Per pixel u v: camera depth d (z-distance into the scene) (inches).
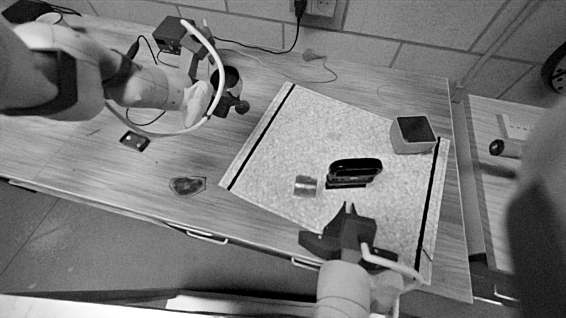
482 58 28.07
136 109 28.60
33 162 24.91
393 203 23.06
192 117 15.72
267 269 52.16
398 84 31.26
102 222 56.70
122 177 24.21
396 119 23.70
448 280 19.96
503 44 26.84
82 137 26.53
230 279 51.10
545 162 3.07
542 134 3.47
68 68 9.42
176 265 52.32
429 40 28.48
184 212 22.52
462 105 33.98
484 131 30.10
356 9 27.54
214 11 32.25
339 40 31.33
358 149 26.04
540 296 1.99
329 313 11.23
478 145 29.04
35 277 50.81
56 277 50.87
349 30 29.86
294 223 22.14
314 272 51.98
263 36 33.67
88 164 24.88
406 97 30.14
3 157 25.17
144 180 24.08
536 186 2.93
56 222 56.56
